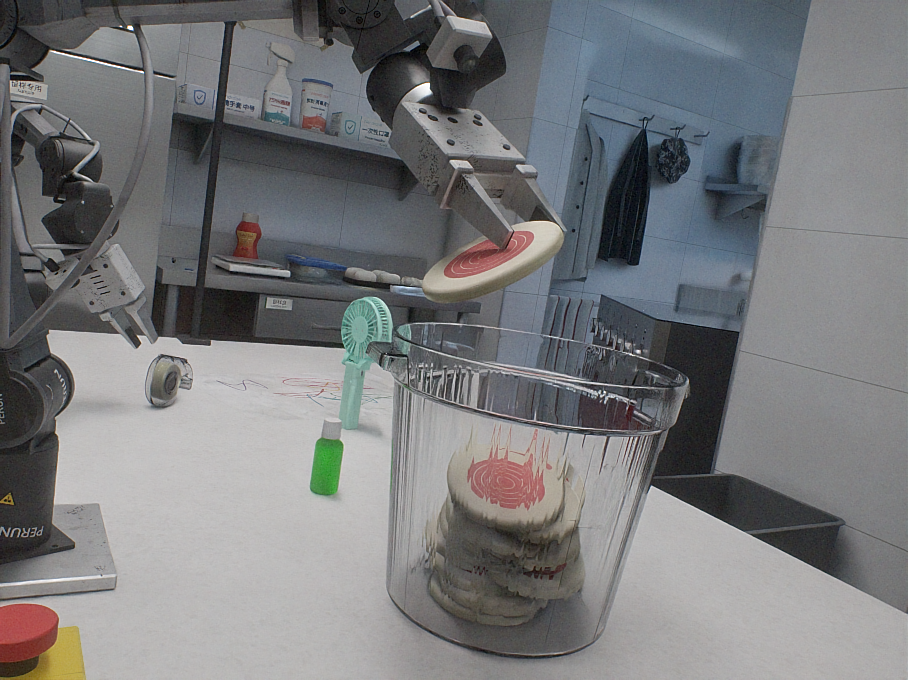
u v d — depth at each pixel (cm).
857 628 75.1
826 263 167.4
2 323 55.5
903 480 150.8
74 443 92.2
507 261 48.6
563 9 259.2
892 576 151.4
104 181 177.7
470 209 52.4
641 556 84.8
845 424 161.4
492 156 55.4
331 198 277.7
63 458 86.8
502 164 56.3
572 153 272.8
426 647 59.5
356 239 285.8
